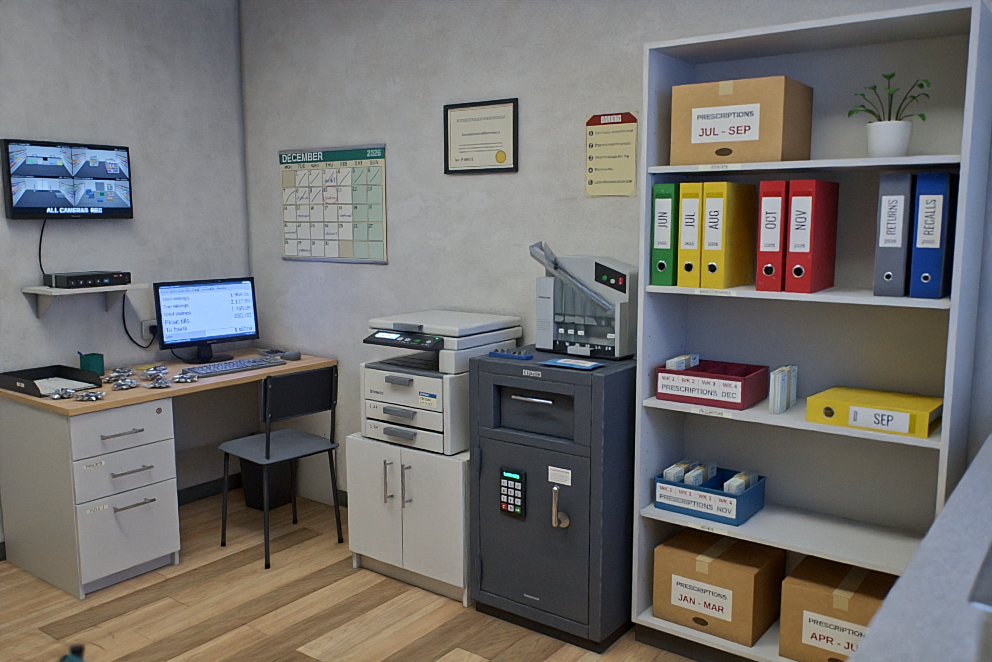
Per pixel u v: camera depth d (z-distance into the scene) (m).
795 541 2.500
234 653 2.781
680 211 2.584
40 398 3.229
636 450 2.737
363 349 3.974
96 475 3.164
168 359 4.083
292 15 4.009
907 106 2.459
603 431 2.644
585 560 2.737
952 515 1.475
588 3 3.068
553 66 3.185
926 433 2.236
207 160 4.167
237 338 4.116
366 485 3.321
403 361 3.327
